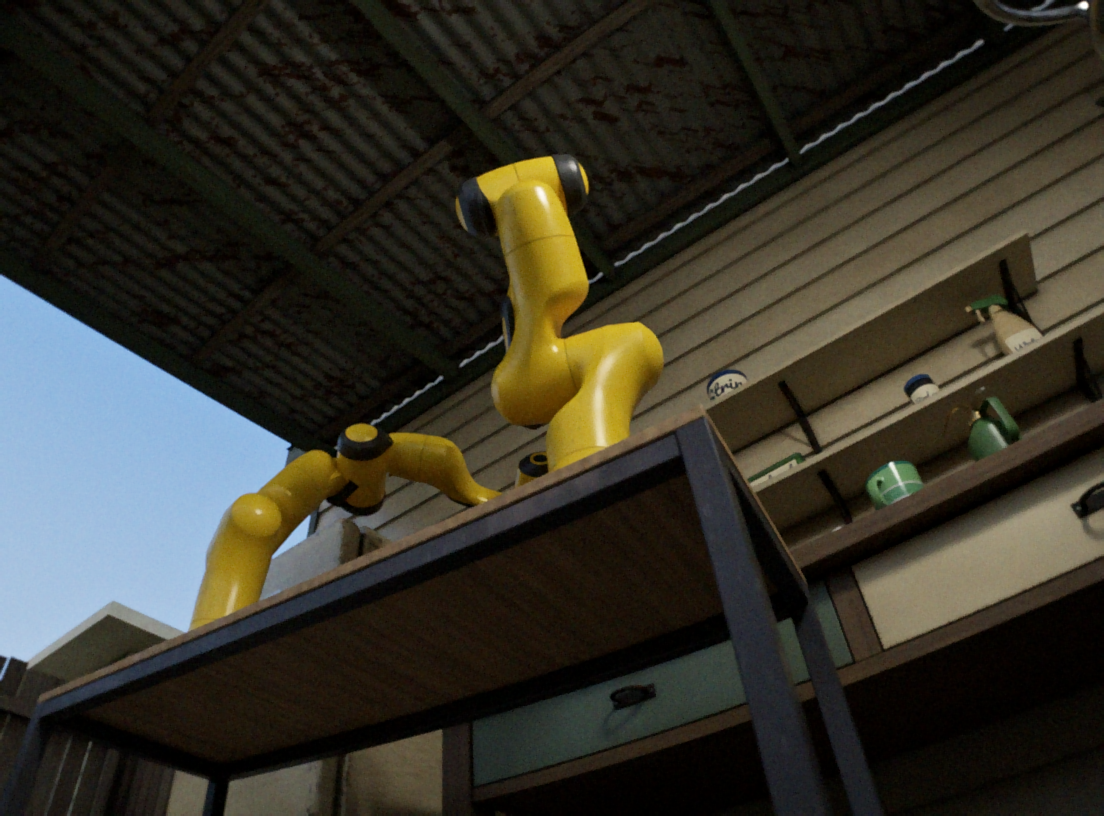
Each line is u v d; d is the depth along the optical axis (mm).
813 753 388
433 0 1928
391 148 2293
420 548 666
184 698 919
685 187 2566
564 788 1071
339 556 1642
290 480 1328
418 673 887
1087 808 1003
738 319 2221
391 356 3069
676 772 1095
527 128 2325
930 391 1485
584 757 1036
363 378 3129
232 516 1138
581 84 2216
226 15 1859
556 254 956
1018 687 1008
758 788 1252
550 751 1072
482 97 2198
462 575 718
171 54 1912
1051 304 1552
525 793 1076
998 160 1894
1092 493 750
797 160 2392
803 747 377
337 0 1882
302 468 1366
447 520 668
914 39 2205
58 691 906
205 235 2421
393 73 2094
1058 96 1869
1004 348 1440
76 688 885
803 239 2243
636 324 962
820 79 2299
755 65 2091
